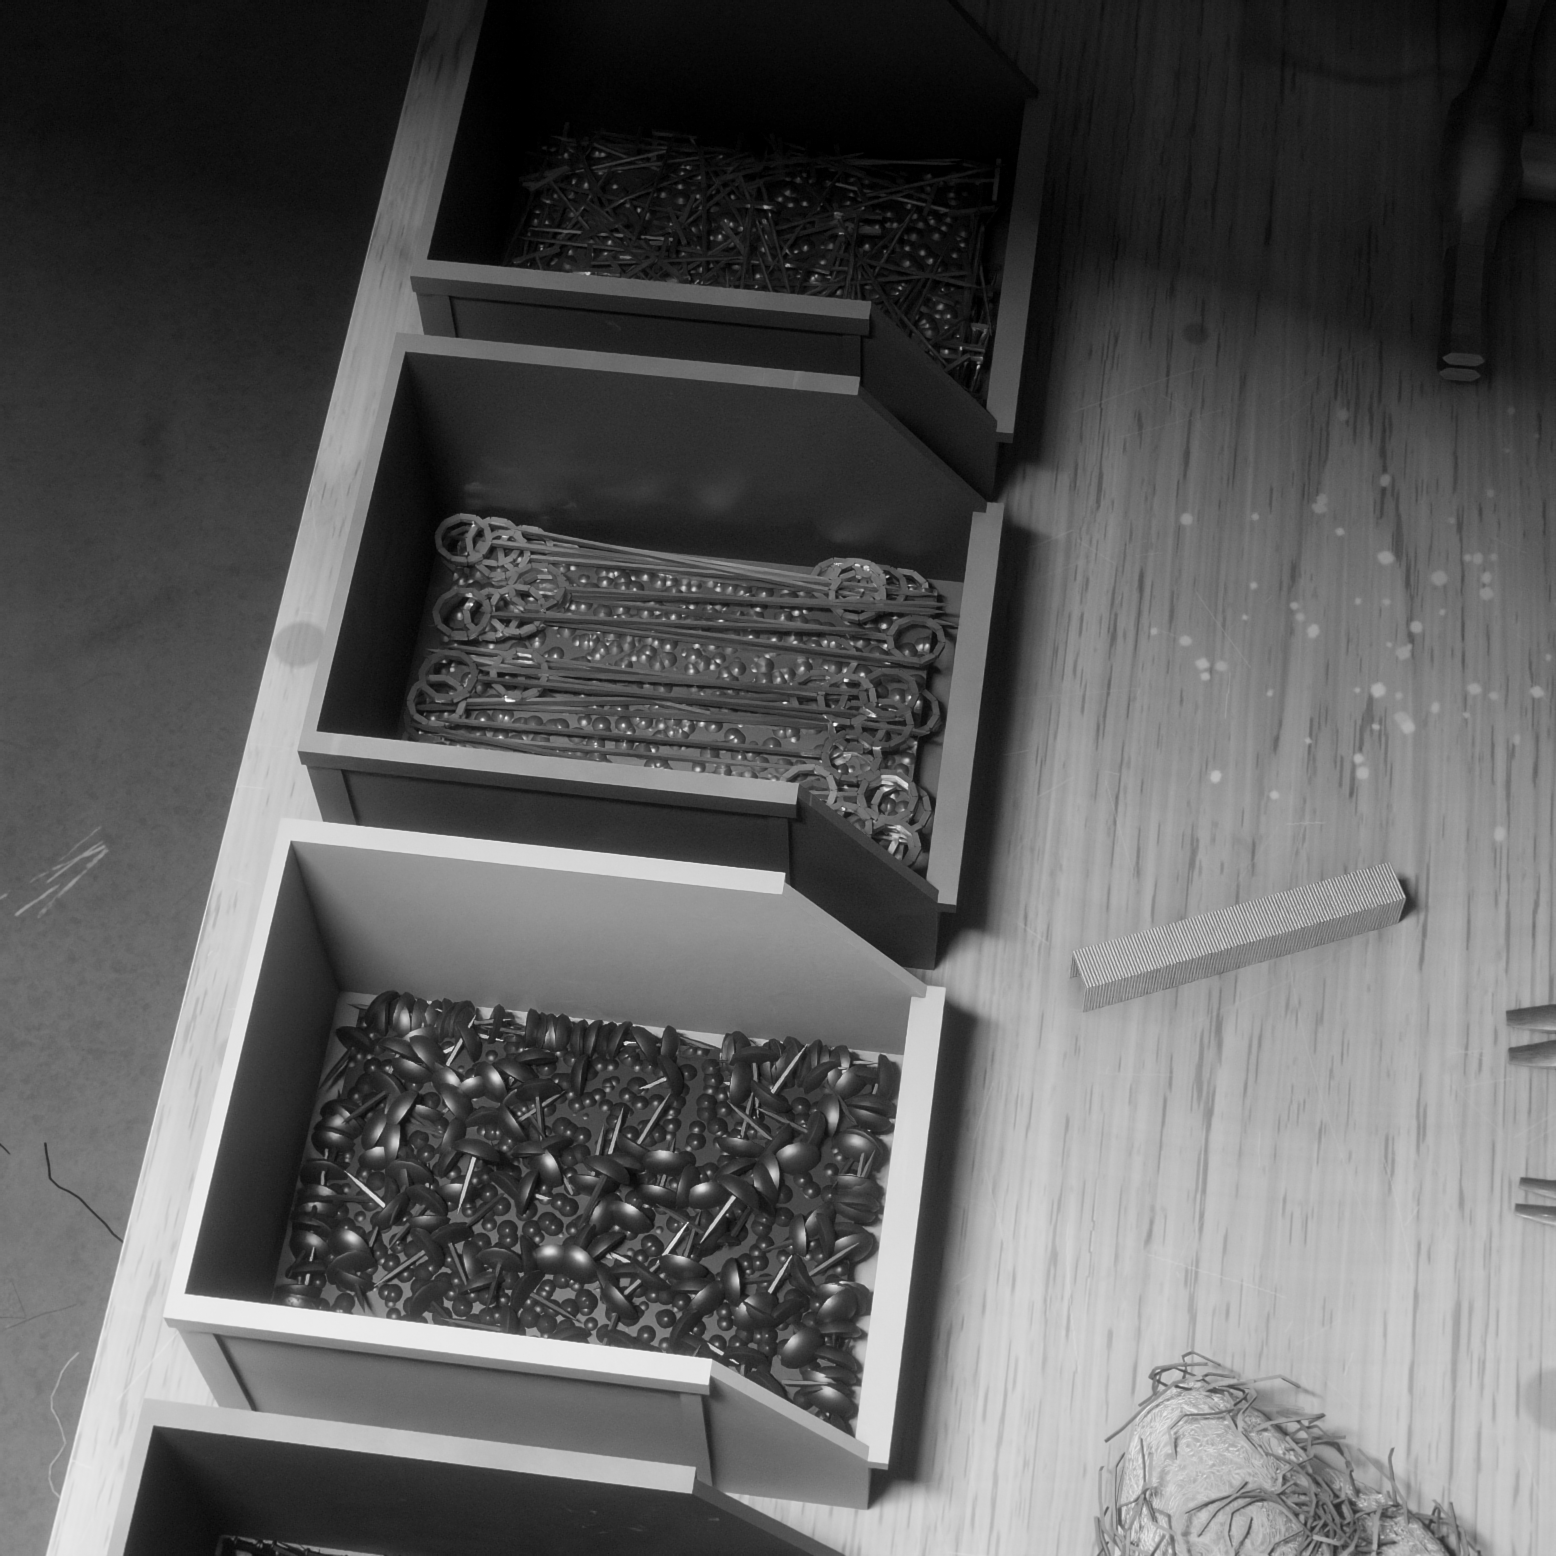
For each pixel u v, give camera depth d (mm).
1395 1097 716
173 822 1739
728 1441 645
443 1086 704
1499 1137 710
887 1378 652
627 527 779
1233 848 747
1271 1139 712
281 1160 692
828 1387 672
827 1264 686
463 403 743
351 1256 686
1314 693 766
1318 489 794
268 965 661
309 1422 608
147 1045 1676
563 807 689
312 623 782
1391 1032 723
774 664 758
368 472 712
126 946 1704
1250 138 848
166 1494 624
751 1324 679
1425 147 845
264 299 1908
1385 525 789
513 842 706
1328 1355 687
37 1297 1611
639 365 725
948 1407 684
